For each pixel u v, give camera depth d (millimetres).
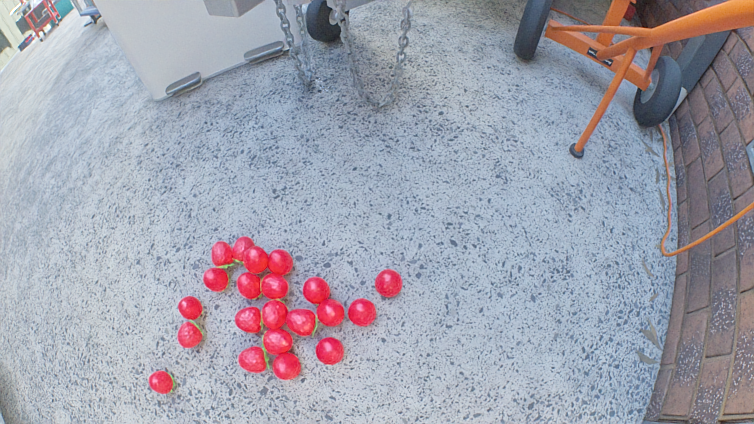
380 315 554
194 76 826
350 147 717
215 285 541
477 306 553
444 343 527
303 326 503
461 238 612
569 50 913
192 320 552
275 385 500
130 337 530
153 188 698
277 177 690
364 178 679
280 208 655
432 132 730
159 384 447
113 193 702
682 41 669
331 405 485
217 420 465
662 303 515
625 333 499
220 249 567
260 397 490
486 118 748
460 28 945
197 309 531
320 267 597
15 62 2171
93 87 996
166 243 628
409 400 485
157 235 638
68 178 750
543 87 808
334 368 514
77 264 607
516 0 1085
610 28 438
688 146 611
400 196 657
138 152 761
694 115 590
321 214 645
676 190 645
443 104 771
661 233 591
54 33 1972
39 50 1818
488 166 684
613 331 505
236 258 567
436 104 771
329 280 585
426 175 677
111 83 976
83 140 827
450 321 544
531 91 798
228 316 557
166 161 735
